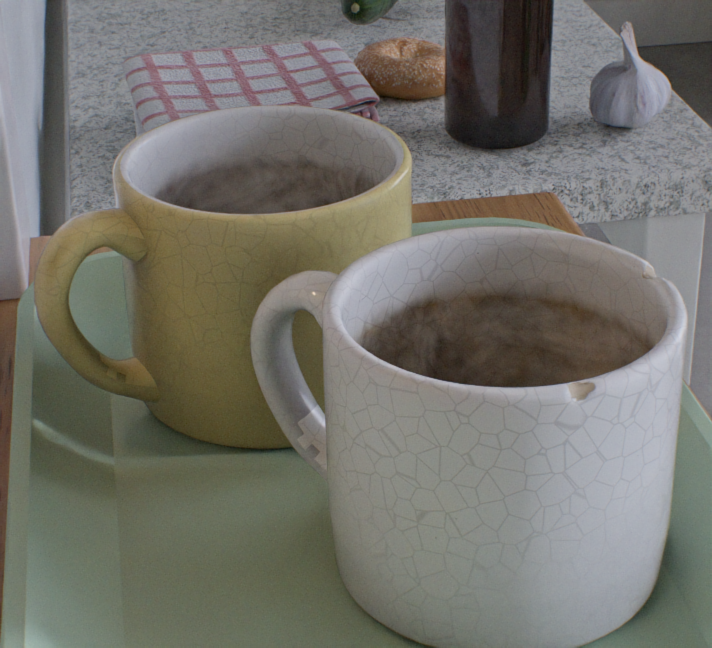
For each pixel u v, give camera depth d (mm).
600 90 1108
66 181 1550
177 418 495
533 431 366
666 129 1124
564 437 368
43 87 1262
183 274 464
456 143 1108
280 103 1070
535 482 373
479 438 368
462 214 653
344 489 405
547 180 1048
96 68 1264
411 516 386
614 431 374
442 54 1193
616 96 1101
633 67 1104
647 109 1103
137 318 491
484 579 387
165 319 477
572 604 394
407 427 375
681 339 386
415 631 405
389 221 474
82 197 1038
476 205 661
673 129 1124
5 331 572
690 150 1089
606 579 395
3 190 573
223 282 461
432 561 389
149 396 495
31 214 954
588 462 374
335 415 399
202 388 481
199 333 472
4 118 563
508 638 397
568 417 366
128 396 495
